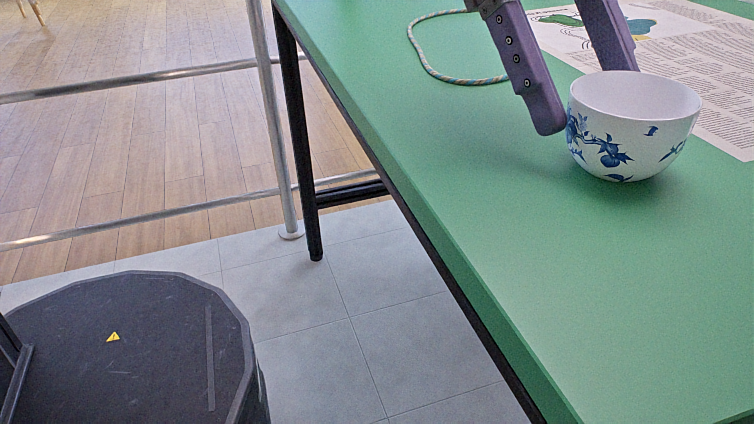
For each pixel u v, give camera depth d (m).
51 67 2.928
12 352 0.902
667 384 0.235
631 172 0.348
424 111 0.475
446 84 0.524
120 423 0.827
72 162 2.032
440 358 1.211
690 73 0.523
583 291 0.284
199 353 0.934
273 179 1.876
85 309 1.034
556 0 0.763
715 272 0.292
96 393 0.874
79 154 2.083
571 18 0.688
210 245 1.582
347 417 1.096
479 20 0.697
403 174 0.396
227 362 0.916
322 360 1.218
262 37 1.249
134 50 3.119
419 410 1.104
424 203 0.362
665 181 0.368
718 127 0.429
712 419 0.221
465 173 0.386
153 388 0.878
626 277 0.292
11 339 0.908
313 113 2.314
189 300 1.044
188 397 0.861
